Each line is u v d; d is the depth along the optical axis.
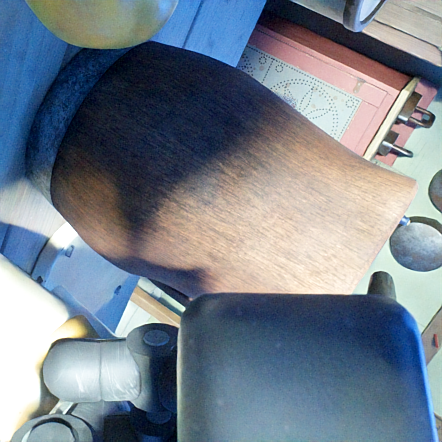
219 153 0.282
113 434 0.159
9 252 0.386
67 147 0.311
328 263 0.265
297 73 2.001
